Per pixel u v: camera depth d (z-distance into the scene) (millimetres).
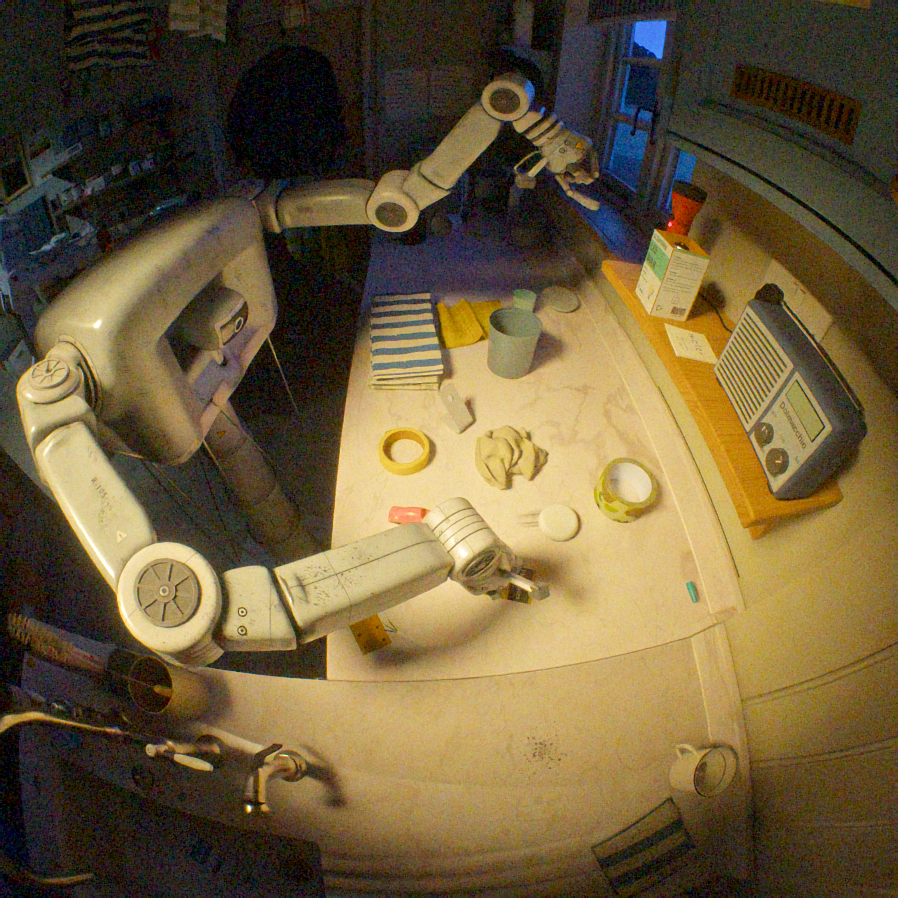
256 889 377
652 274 506
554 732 479
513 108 418
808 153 199
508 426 773
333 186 626
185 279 451
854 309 299
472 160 522
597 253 1058
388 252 1309
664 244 460
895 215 130
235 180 1842
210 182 1735
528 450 746
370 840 363
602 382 933
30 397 271
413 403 864
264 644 287
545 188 1414
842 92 121
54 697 384
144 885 270
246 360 682
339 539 667
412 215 631
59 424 283
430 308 1013
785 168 237
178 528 1603
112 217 1687
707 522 625
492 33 1261
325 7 1073
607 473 702
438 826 385
